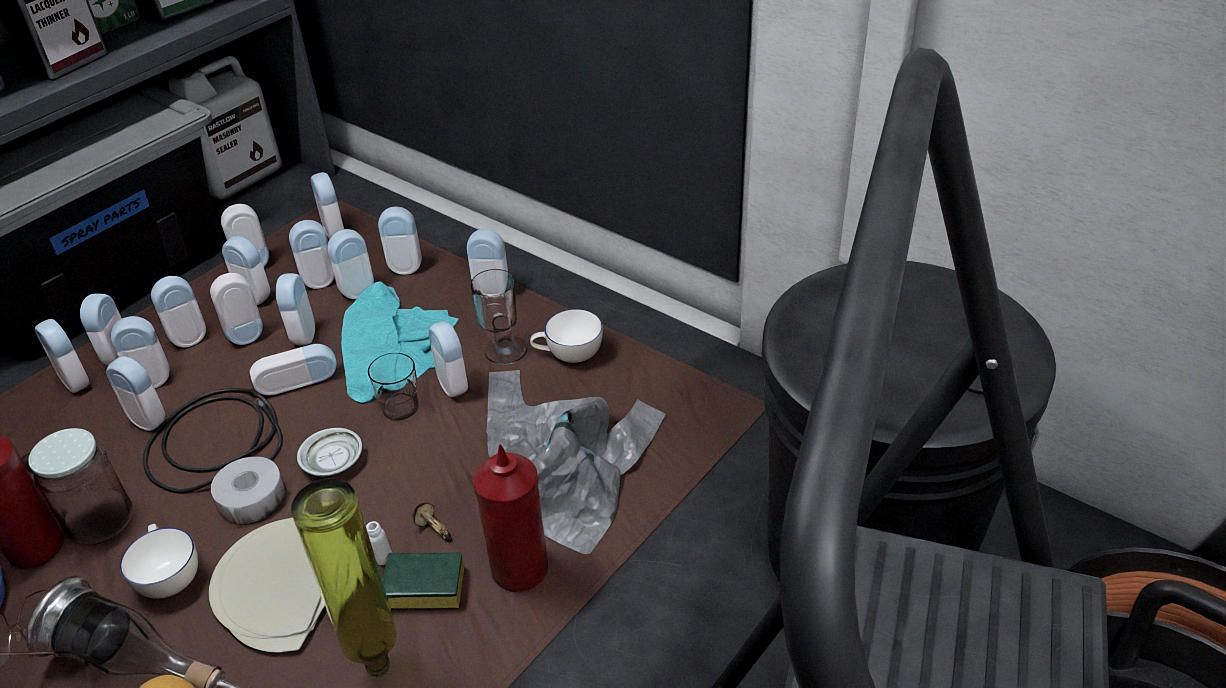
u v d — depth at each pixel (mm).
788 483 1240
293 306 1723
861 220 474
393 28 1954
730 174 1625
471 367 1737
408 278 1930
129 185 1788
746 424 1611
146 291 1921
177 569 1440
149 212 1846
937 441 1062
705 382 1685
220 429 1654
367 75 2088
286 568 1424
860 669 340
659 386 1683
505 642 1339
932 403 805
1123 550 1081
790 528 345
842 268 1284
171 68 1998
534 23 1715
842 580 336
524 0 1700
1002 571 825
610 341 1771
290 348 1795
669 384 1686
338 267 1828
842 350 400
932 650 774
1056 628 784
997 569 826
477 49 1838
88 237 1770
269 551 1447
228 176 2130
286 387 1703
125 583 1436
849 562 340
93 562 1466
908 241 465
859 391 383
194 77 2014
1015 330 1191
